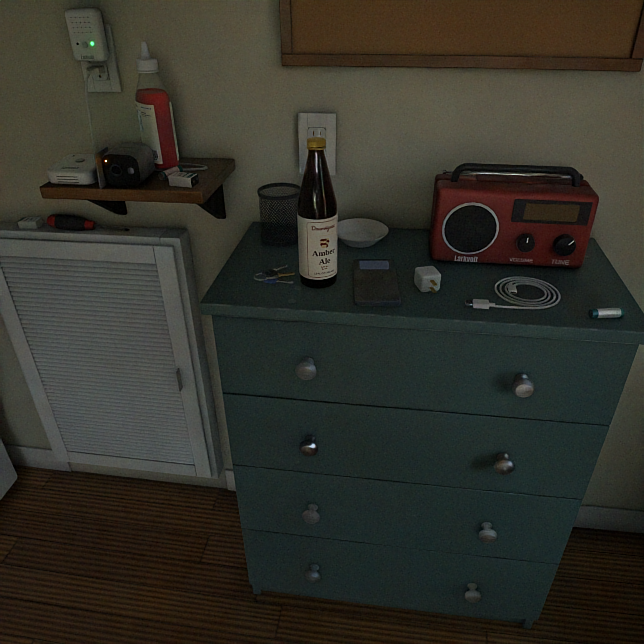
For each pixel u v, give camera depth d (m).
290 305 0.856
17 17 1.001
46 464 1.675
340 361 0.901
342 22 0.923
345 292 0.889
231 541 1.467
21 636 1.253
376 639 1.242
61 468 1.674
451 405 0.916
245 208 1.139
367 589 1.227
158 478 1.641
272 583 1.268
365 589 1.228
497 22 0.889
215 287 0.909
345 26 0.925
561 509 1.007
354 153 1.047
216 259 1.214
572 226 0.901
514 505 1.019
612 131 0.959
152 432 1.452
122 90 1.044
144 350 1.308
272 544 1.189
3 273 1.245
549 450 0.937
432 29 0.909
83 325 1.293
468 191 0.899
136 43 0.997
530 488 0.990
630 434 1.302
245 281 0.925
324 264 0.874
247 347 0.913
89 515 1.541
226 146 1.075
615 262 1.084
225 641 1.242
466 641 1.235
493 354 0.851
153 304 1.228
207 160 1.075
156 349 1.297
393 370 0.895
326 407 0.958
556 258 0.934
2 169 1.172
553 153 0.993
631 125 0.949
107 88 1.039
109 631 1.262
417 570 1.164
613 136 0.963
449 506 1.045
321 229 0.841
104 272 1.208
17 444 1.657
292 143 1.054
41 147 1.132
